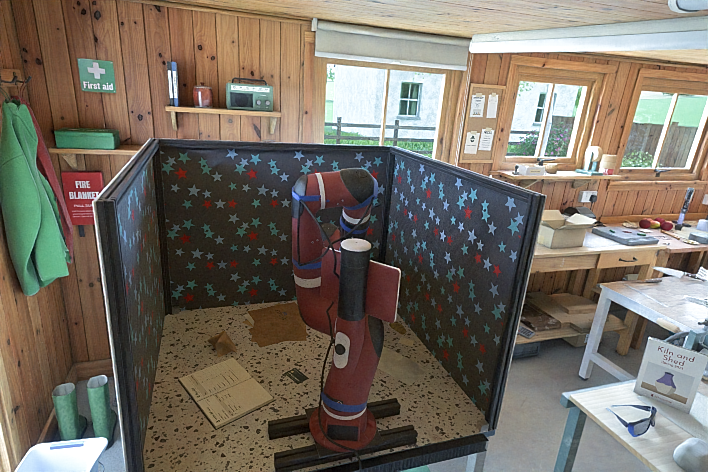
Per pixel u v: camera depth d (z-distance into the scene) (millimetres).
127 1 2109
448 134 2928
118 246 874
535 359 3161
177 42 2228
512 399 2717
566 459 1543
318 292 1322
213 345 1757
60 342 2384
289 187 2011
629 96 3301
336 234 1588
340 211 2134
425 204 1832
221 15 2253
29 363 1976
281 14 2301
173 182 1842
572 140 3349
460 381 1631
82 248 2398
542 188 3319
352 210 1279
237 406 1445
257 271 2096
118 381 966
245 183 1940
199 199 1899
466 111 2877
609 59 3126
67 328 2516
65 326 2476
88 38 2106
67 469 1787
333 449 1247
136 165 1197
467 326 1570
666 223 3528
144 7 2138
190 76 2296
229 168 1897
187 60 2268
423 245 1864
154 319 1609
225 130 2438
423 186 1842
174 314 2002
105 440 1787
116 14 2112
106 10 2094
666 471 1171
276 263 2115
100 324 2563
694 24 1388
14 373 1826
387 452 1316
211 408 1429
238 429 1363
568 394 1472
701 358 1340
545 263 2745
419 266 1908
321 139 2684
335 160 2041
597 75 3167
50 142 2192
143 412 1290
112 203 844
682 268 4187
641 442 1263
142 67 2214
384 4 1643
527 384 2873
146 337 1397
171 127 2345
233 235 2000
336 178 1196
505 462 2243
